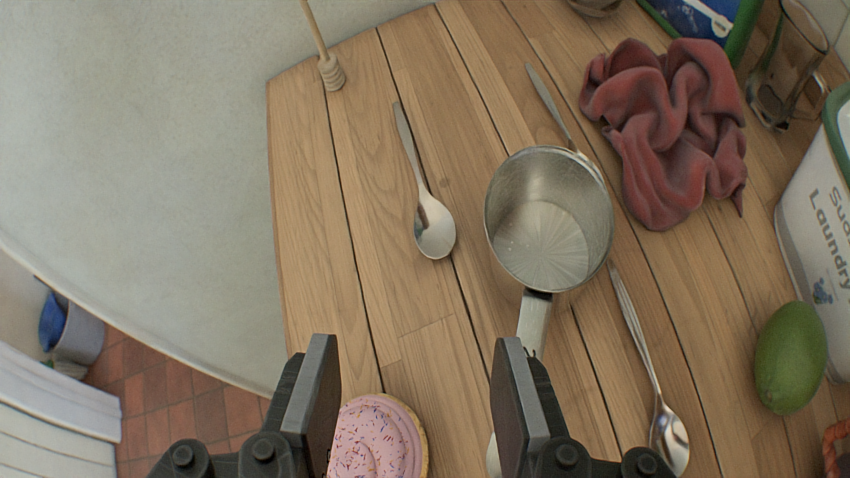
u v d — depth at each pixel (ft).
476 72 1.092
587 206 0.784
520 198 0.876
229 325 2.480
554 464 0.227
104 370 4.358
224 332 2.532
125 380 4.232
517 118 1.003
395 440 0.598
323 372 0.309
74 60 0.823
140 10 0.860
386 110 1.091
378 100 1.112
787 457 0.515
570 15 1.137
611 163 0.904
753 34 1.006
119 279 1.688
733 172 0.720
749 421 0.588
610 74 0.953
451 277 0.867
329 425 0.323
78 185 1.160
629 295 0.773
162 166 1.330
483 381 0.767
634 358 0.719
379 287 0.887
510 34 1.136
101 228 1.385
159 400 4.039
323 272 0.927
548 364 0.755
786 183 0.770
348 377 0.817
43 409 2.597
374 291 0.885
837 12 0.577
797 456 0.503
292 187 1.046
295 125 1.139
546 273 0.824
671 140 0.795
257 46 1.158
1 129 0.751
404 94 1.103
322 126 1.114
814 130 0.804
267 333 2.759
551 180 0.825
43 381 2.717
